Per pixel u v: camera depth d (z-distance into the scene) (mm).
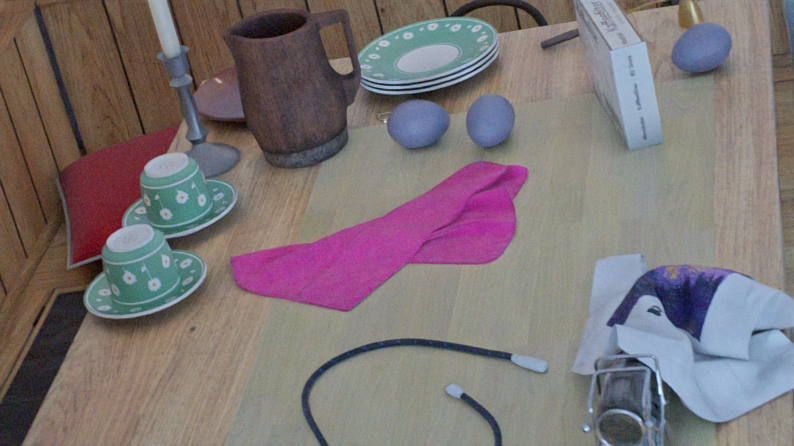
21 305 3124
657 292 2019
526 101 2632
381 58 2791
